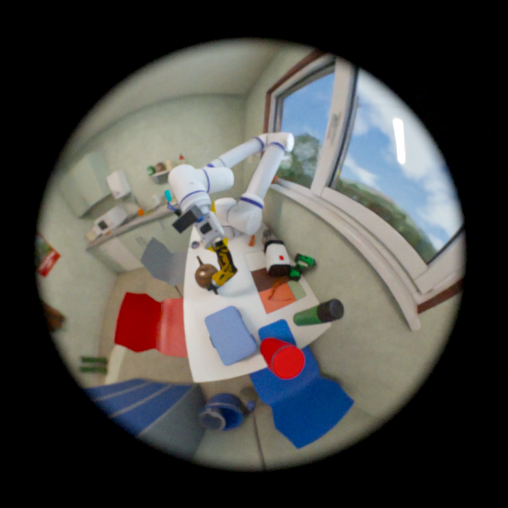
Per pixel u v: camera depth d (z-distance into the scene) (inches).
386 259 6.23
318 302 17.79
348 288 11.54
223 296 18.47
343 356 9.67
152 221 33.12
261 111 13.91
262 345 11.10
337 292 13.79
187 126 19.65
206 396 13.36
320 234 16.18
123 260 36.27
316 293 19.35
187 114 14.50
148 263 22.00
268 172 17.05
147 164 24.21
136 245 35.98
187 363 21.87
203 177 9.25
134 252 37.81
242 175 51.23
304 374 12.90
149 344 12.20
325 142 8.50
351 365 7.04
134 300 13.98
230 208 21.70
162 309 21.82
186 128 20.29
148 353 18.77
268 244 23.34
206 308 16.44
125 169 17.90
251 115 18.95
